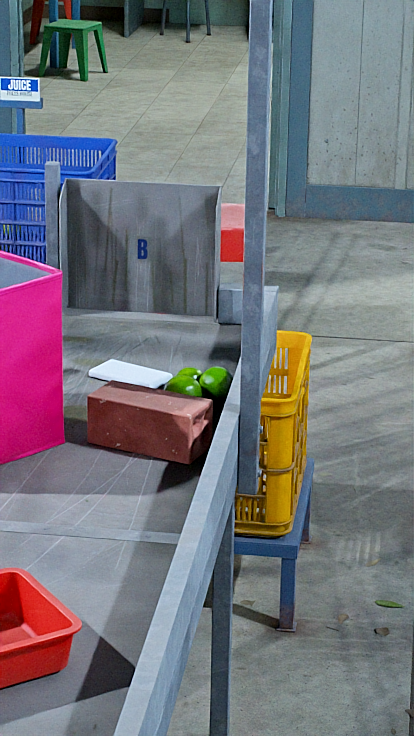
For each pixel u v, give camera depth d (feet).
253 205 8.201
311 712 10.762
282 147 21.202
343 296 18.573
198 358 9.992
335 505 13.612
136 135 25.559
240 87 29.027
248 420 8.598
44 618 6.840
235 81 29.504
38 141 16.710
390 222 21.356
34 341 8.439
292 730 10.566
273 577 12.451
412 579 12.455
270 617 11.894
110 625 7.033
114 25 34.698
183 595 6.848
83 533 7.817
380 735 10.529
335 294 18.634
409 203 21.252
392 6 20.461
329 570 12.567
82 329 10.434
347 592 12.254
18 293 8.283
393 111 20.903
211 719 9.246
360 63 20.753
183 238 10.551
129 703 6.050
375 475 14.167
